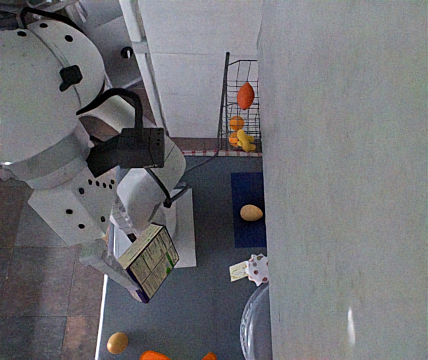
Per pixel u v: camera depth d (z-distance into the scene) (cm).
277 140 24.0
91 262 29.3
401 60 9.0
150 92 135.7
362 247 11.0
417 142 8.2
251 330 57.0
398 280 9.0
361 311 11.0
